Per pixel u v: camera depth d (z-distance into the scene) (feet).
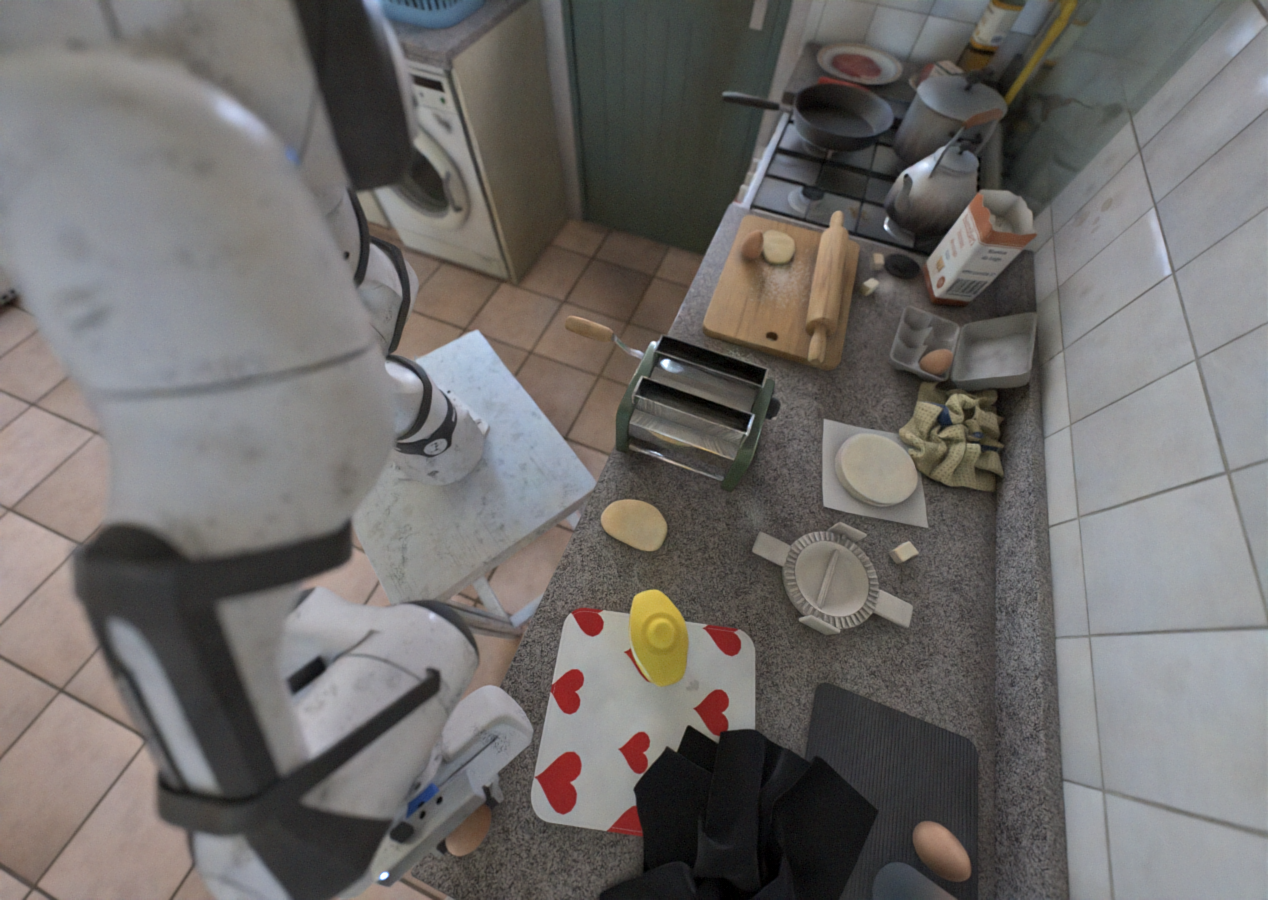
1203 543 1.333
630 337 6.395
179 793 0.652
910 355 2.535
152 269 0.477
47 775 3.835
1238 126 1.711
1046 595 1.759
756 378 1.969
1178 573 1.368
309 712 0.867
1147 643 1.382
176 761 0.640
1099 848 1.312
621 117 5.868
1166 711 1.274
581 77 5.640
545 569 4.816
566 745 1.642
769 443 2.296
